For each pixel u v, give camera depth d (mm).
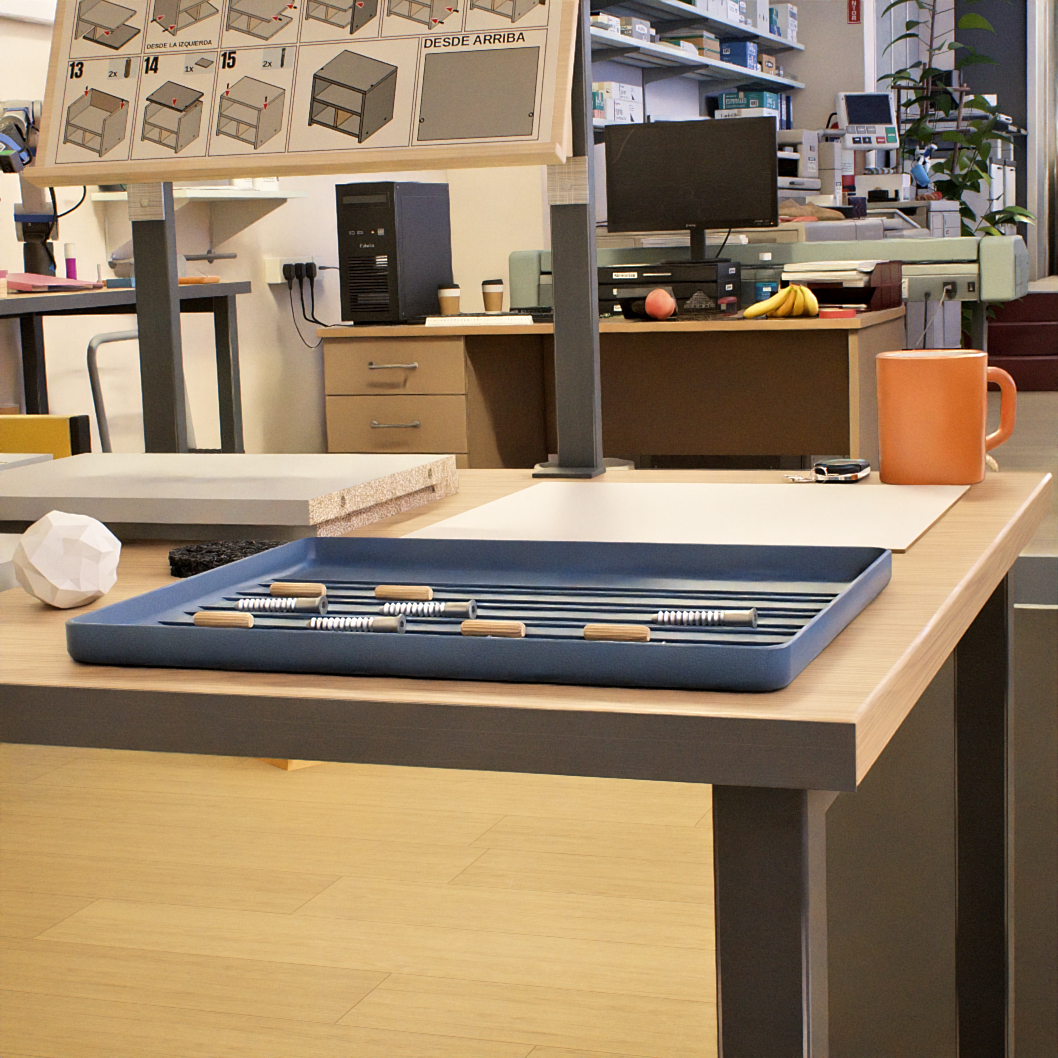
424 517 1415
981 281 5947
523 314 5745
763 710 821
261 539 1329
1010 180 13435
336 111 1560
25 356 4869
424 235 6049
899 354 1534
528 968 2822
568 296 1628
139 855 3405
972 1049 1562
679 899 3090
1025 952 2056
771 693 850
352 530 1364
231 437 4721
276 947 2940
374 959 2878
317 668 913
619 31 8342
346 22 1573
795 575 1106
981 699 1522
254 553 1210
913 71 13770
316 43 1578
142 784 3852
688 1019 2622
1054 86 15156
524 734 844
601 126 8251
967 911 1548
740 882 851
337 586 1120
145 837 3508
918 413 1473
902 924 2093
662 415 6234
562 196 1615
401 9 1559
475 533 1310
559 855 3327
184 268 5470
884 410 1494
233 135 1585
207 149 1590
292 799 3714
